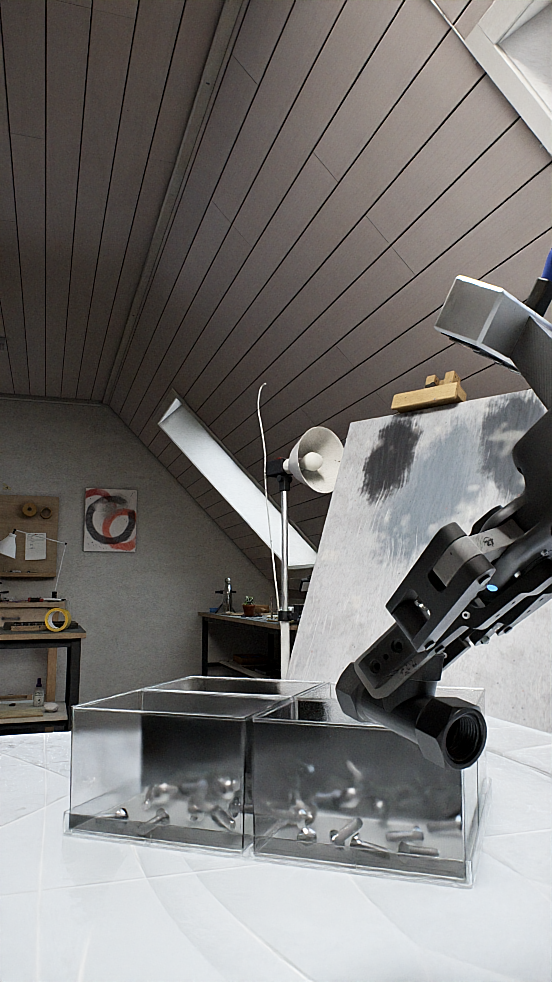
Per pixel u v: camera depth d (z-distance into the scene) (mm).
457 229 1845
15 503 5465
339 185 2048
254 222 2488
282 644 2165
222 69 2064
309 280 2495
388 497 1926
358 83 1749
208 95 2177
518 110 1484
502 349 317
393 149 1813
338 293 2422
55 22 1925
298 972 378
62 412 5701
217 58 2025
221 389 3800
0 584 5381
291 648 3719
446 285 2018
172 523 5854
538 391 316
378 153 1858
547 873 509
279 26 1803
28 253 3251
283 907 456
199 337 3529
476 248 1843
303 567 4906
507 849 556
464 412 1911
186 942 411
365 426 2123
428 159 1756
